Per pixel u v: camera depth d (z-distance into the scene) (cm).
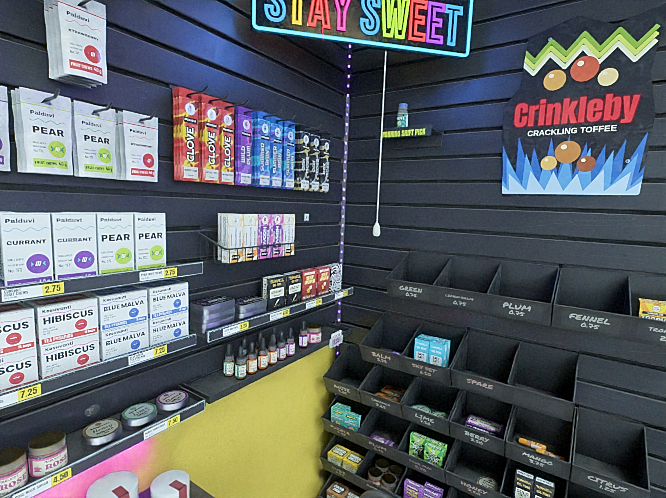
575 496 105.0
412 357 121.3
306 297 116.9
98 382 73.8
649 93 89.1
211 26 86.6
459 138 114.8
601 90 94.1
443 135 117.4
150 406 77.2
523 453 97.0
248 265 103.8
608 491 88.3
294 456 134.5
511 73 106.8
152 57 76.1
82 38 58.4
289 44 108.3
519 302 94.0
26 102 55.7
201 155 84.3
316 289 121.3
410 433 125.1
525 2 102.1
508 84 106.1
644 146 90.4
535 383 108.3
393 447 126.1
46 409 66.9
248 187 100.9
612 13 92.0
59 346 60.4
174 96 79.0
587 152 96.8
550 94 100.3
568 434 104.7
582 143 97.2
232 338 103.8
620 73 91.8
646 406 94.7
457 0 101.8
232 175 92.0
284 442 128.8
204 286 92.3
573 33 96.4
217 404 102.3
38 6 60.2
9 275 53.9
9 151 56.3
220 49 89.2
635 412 96.0
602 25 93.0
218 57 89.0
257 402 115.5
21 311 55.8
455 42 103.2
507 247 109.8
